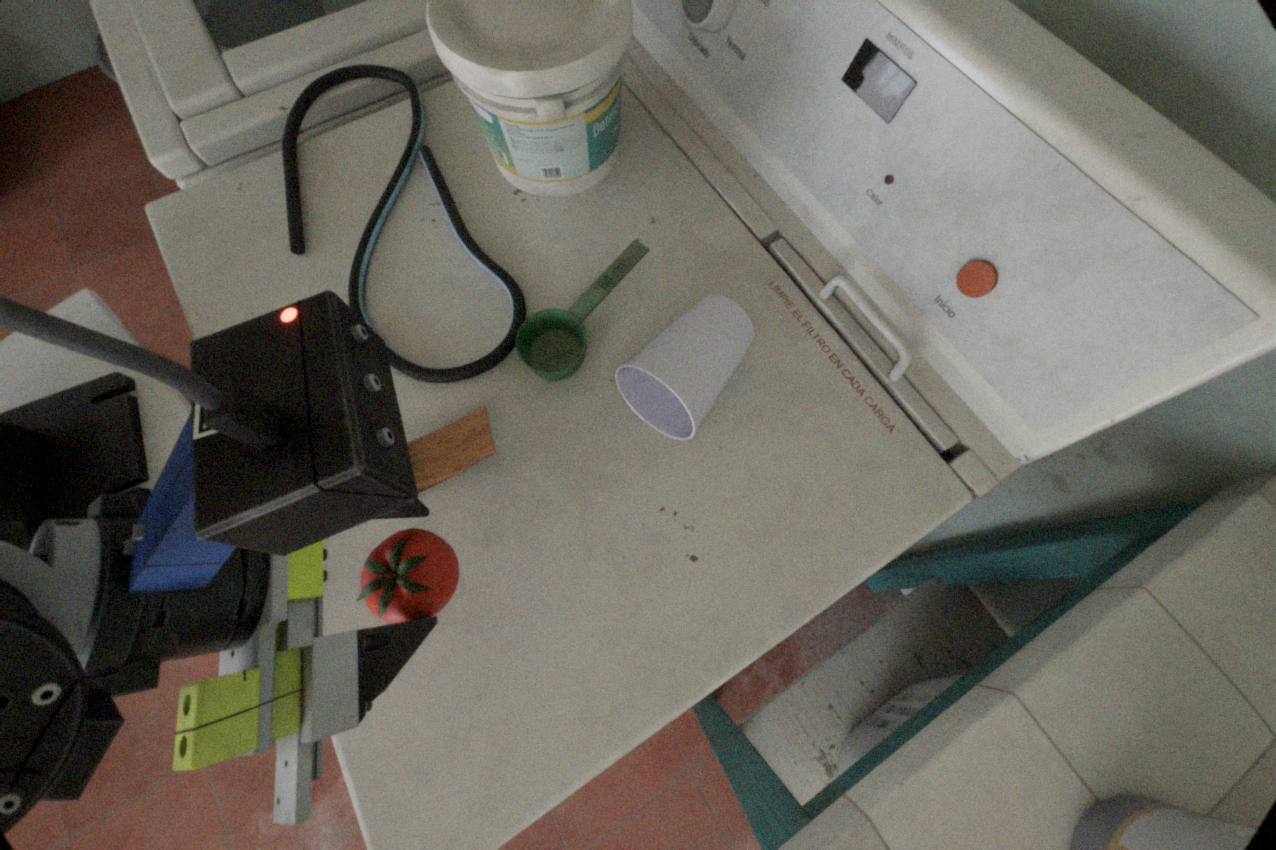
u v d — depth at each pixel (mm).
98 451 408
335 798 1119
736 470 428
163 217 525
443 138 561
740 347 413
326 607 393
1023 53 355
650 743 1148
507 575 400
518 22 416
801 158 486
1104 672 404
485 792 350
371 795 351
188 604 201
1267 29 344
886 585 1165
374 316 483
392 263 504
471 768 355
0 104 1864
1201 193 311
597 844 1085
